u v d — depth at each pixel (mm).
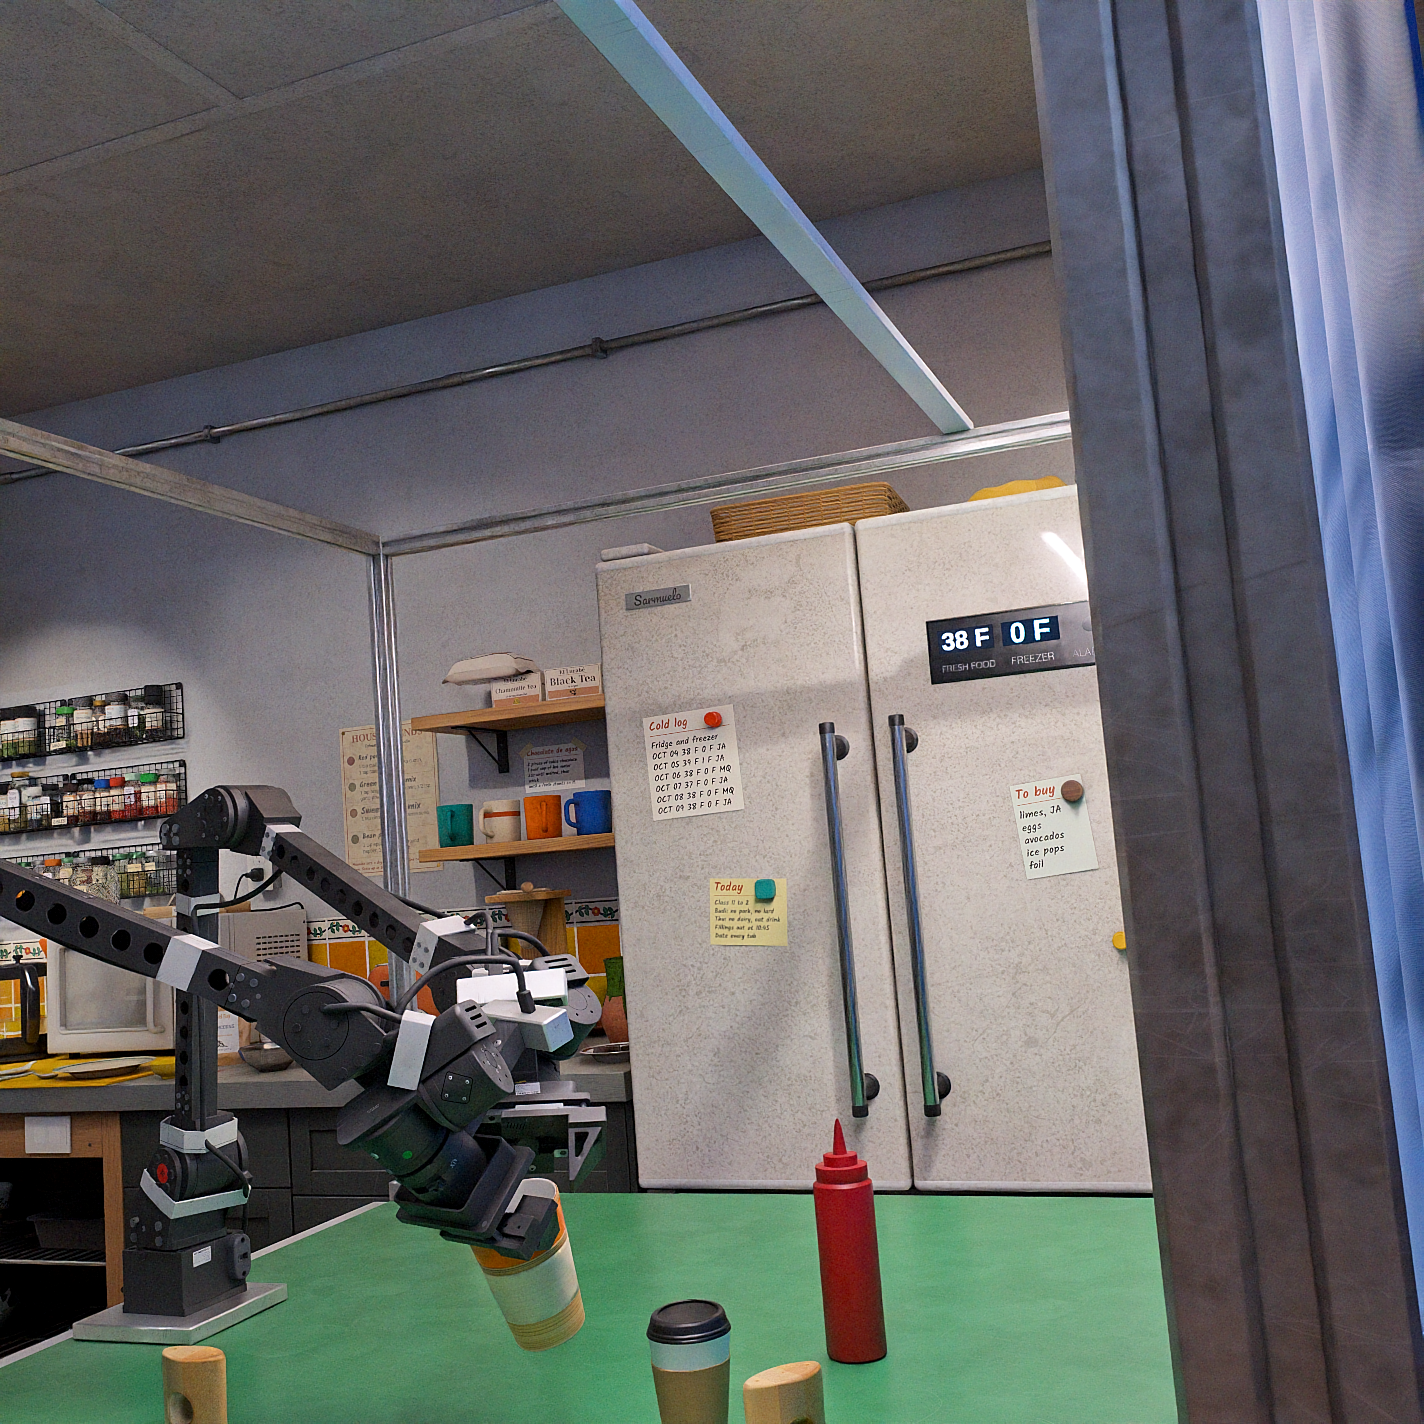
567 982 1310
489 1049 1078
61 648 3911
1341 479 333
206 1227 1629
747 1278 1612
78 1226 3051
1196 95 200
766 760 2339
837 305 1473
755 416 3215
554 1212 1076
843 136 2823
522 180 2898
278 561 3667
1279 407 193
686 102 1060
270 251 3128
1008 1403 1198
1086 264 203
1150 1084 193
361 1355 1453
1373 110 203
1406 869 249
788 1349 1370
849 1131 2248
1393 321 202
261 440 3712
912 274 3061
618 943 3239
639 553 2456
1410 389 199
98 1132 2900
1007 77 2655
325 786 3569
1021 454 2991
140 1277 1605
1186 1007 192
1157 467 199
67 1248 3071
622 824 2425
